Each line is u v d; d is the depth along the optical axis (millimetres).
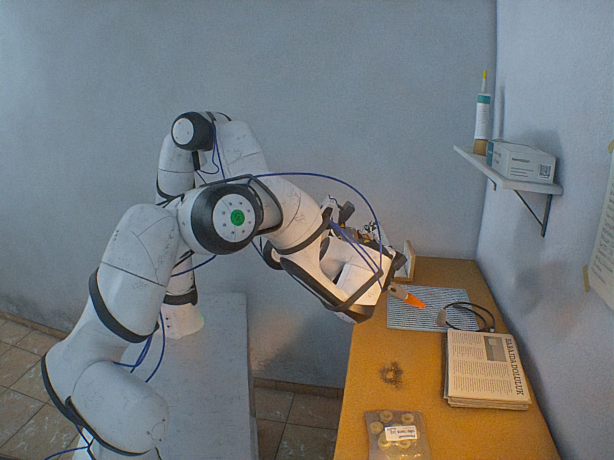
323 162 1586
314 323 1856
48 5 1513
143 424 427
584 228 695
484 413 769
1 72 1687
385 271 833
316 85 1484
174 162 1039
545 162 821
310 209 697
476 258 1592
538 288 921
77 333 479
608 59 579
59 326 2254
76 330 483
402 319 1158
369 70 1429
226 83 1537
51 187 1875
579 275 702
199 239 541
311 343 1900
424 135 1479
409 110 1456
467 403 794
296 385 2003
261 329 1922
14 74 1678
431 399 830
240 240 552
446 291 1321
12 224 2039
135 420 422
